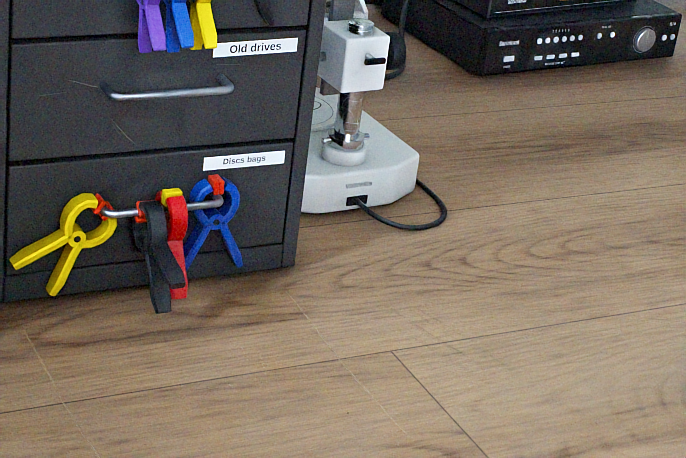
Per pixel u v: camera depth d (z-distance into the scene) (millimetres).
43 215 1204
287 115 1266
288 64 1243
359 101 1438
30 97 1152
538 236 1473
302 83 1259
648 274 1428
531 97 1819
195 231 1267
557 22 1886
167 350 1202
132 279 1271
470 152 1642
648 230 1517
